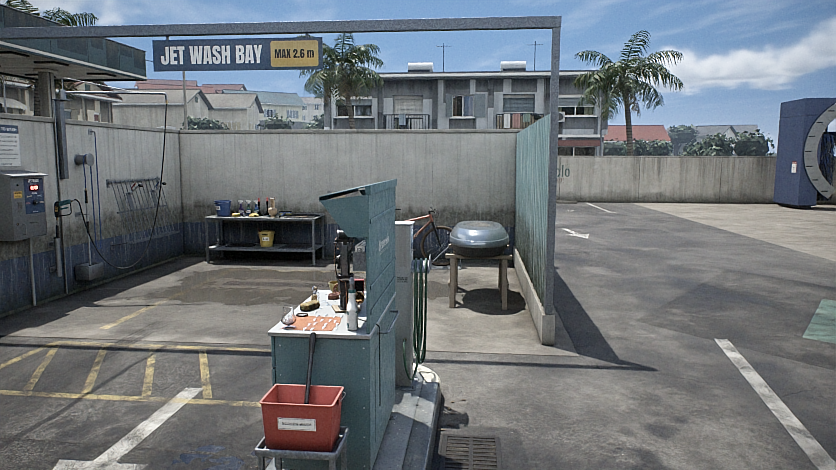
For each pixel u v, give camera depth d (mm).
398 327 4224
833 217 18430
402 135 10229
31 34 5958
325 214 10539
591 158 24634
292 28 5679
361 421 2934
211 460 3530
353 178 10409
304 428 2630
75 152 7913
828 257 10898
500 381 4799
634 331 6200
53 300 7476
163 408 4266
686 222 16897
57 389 4611
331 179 10452
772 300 7569
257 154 10538
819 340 5901
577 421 4071
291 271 9425
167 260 10300
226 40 5794
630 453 3631
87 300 7481
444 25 5529
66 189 7750
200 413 4184
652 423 4044
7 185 6506
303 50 5727
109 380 4800
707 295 7839
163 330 6188
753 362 5263
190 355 5413
